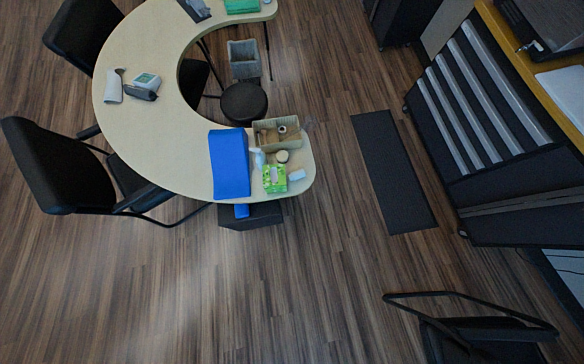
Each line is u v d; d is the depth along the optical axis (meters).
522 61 1.085
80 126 1.933
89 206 0.986
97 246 1.598
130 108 1.139
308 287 1.528
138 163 1.034
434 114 1.595
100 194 1.060
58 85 2.068
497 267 1.615
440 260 1.617
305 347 1.411
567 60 1.082
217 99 2.081
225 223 1.131
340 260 1.595
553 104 1.004
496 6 1.189
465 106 1.356
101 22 1.331
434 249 1.642
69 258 1.571
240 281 1.531
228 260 1.577
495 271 1.605
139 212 1.252
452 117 1.454
